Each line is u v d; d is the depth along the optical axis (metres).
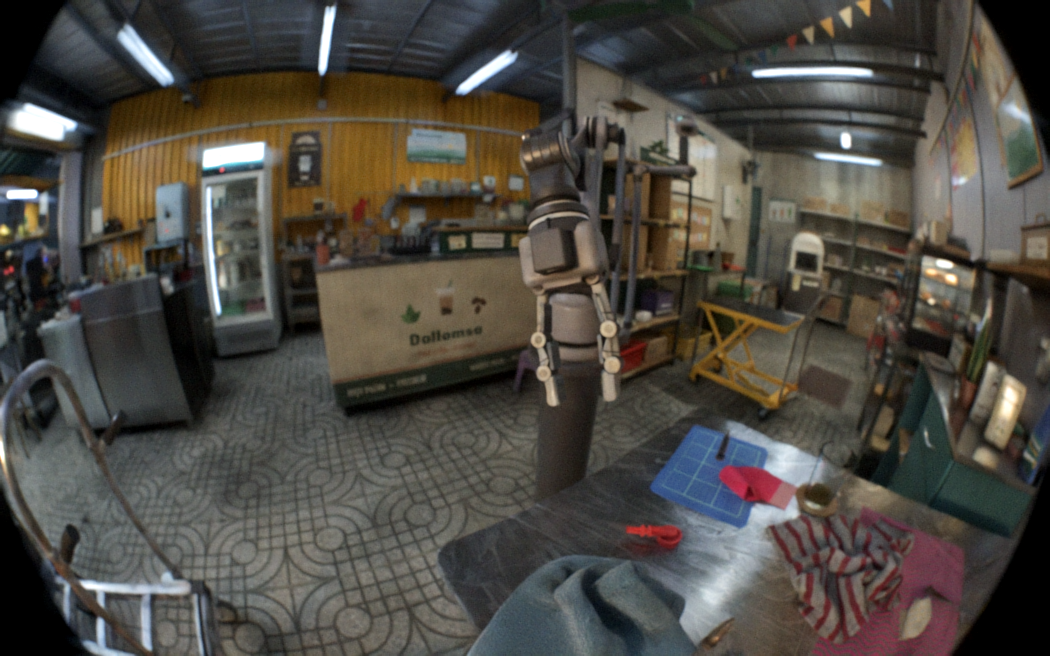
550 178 0.317
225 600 0.553
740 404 2.031
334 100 3.027
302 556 0.881
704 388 2.294
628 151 2.085
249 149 2.132
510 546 0.380
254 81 2.406
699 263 2.721
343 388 1.763
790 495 0.395
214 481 1.077
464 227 1.940
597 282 0.308
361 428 1.761
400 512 1.211
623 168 0.649
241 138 2.543
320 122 3.020
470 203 4.299
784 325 1.689
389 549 1.017
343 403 1.779
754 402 2.036
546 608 0.282
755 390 2.029
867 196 3.185
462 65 3.163
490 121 4.136
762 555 0.306
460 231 1.947
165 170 2.057
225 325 2.339
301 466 1.367
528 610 0.277
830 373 2.332
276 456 1.390
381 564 0.943
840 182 3.558
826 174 3.745
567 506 0.452
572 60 1.865
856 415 1.631
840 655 0.103
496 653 0.221
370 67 3.027
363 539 1.039
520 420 1.957
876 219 2.929
